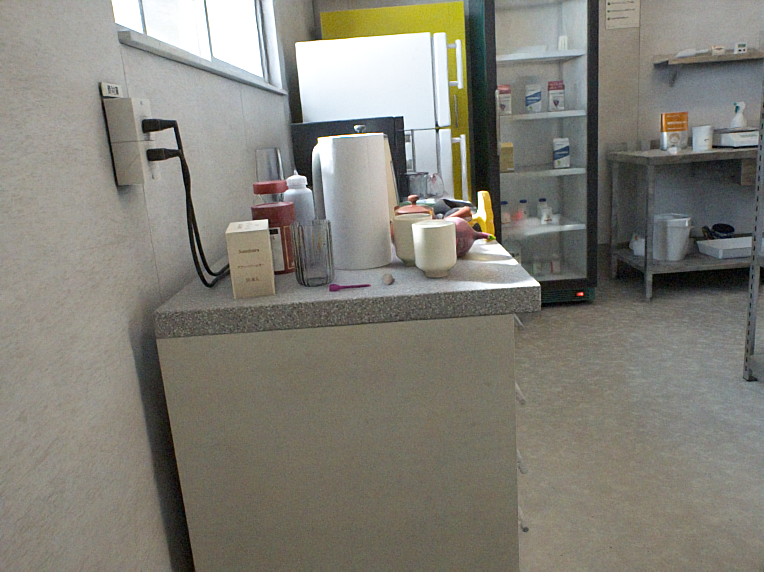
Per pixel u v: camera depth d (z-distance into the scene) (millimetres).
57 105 791
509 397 972
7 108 685
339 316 942
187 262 1248
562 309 3815
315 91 2631
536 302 936
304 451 995
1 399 639
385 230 1135
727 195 4371
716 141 3883
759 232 2519
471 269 1060
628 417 2405
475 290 932
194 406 977
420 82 2622
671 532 1733
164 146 1164
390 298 935
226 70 1589
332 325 946
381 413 979
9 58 695
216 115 1542
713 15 4092
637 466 2069
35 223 723
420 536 1032
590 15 3439
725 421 2317
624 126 4261
